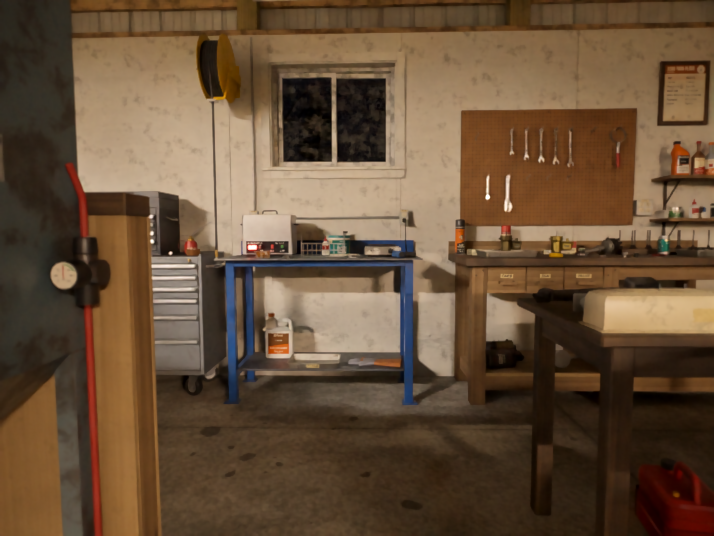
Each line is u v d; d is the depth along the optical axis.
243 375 3.473
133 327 0.811
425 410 2.773
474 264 2.740
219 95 3.056
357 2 3.350
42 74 0.686
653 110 3.245
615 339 1.130
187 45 3.302
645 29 3.208
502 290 2.799
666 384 2.813
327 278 3.394
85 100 3.349
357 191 3.342
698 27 3.198
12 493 0.825
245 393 3.082
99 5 3.402
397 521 1.707
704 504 1.465
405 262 2.815
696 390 2.811
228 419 2.652
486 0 3.325
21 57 0.644
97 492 0.797
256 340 3.442
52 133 0.707
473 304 2.807
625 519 1.213
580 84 3.246
